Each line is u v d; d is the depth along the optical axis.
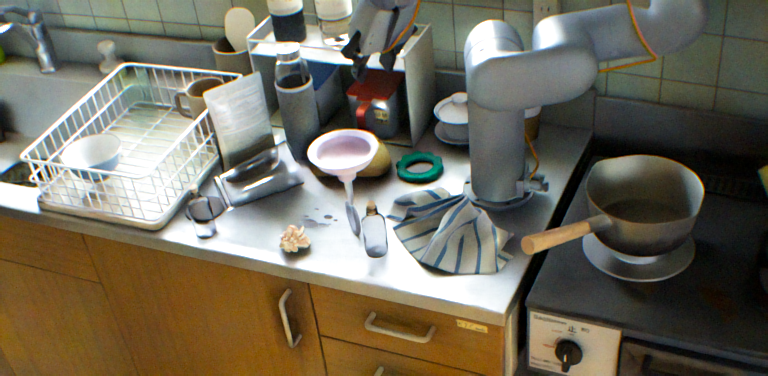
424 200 1.596
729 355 1.360
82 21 2.150
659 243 1.414
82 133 2.271
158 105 1.982
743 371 1.351
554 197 1.634
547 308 1.447
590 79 1.378
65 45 2.201
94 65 2.204
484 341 1.521
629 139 1.754
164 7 2.019
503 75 1.377
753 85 1.583
